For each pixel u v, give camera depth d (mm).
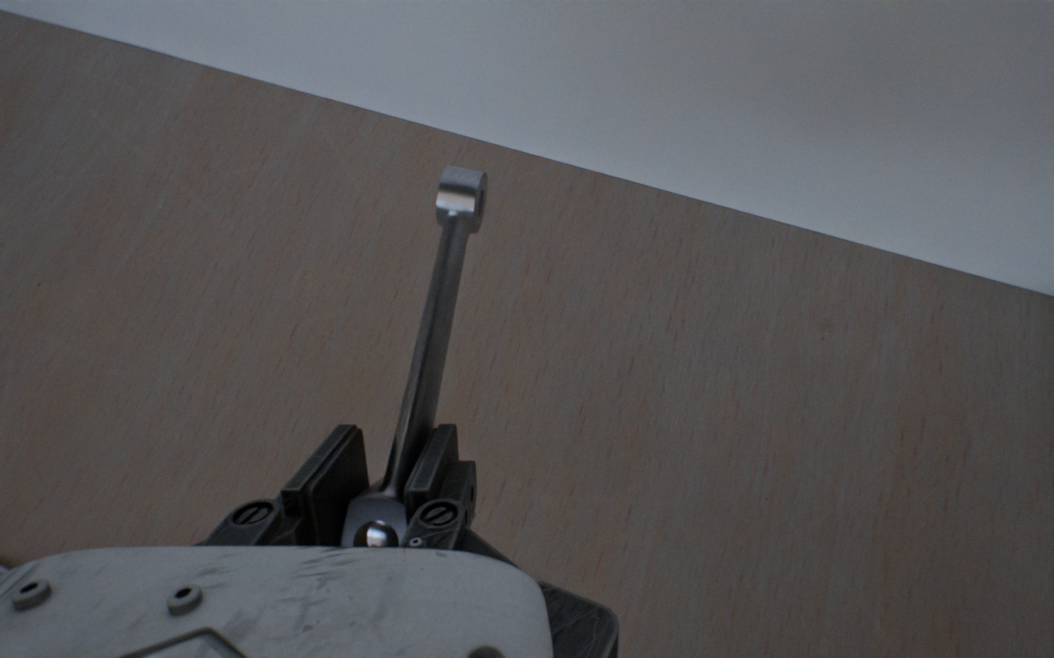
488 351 411
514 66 373
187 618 74
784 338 409
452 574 82
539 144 449
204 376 411
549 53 351
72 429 400
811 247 432
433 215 450
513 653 69
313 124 482
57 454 395
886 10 256
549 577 361
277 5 394
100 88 501
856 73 292
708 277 426
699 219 443
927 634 345
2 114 494
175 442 395
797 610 351
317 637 71
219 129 483
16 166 475
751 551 363
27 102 498
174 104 493
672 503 374
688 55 317
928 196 359
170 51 503
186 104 492
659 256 433
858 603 352
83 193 465
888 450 381
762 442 385
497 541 369
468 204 157
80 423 402
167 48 500
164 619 74
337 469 145
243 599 77
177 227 452
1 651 70
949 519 366
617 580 359
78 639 71
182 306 429
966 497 370
